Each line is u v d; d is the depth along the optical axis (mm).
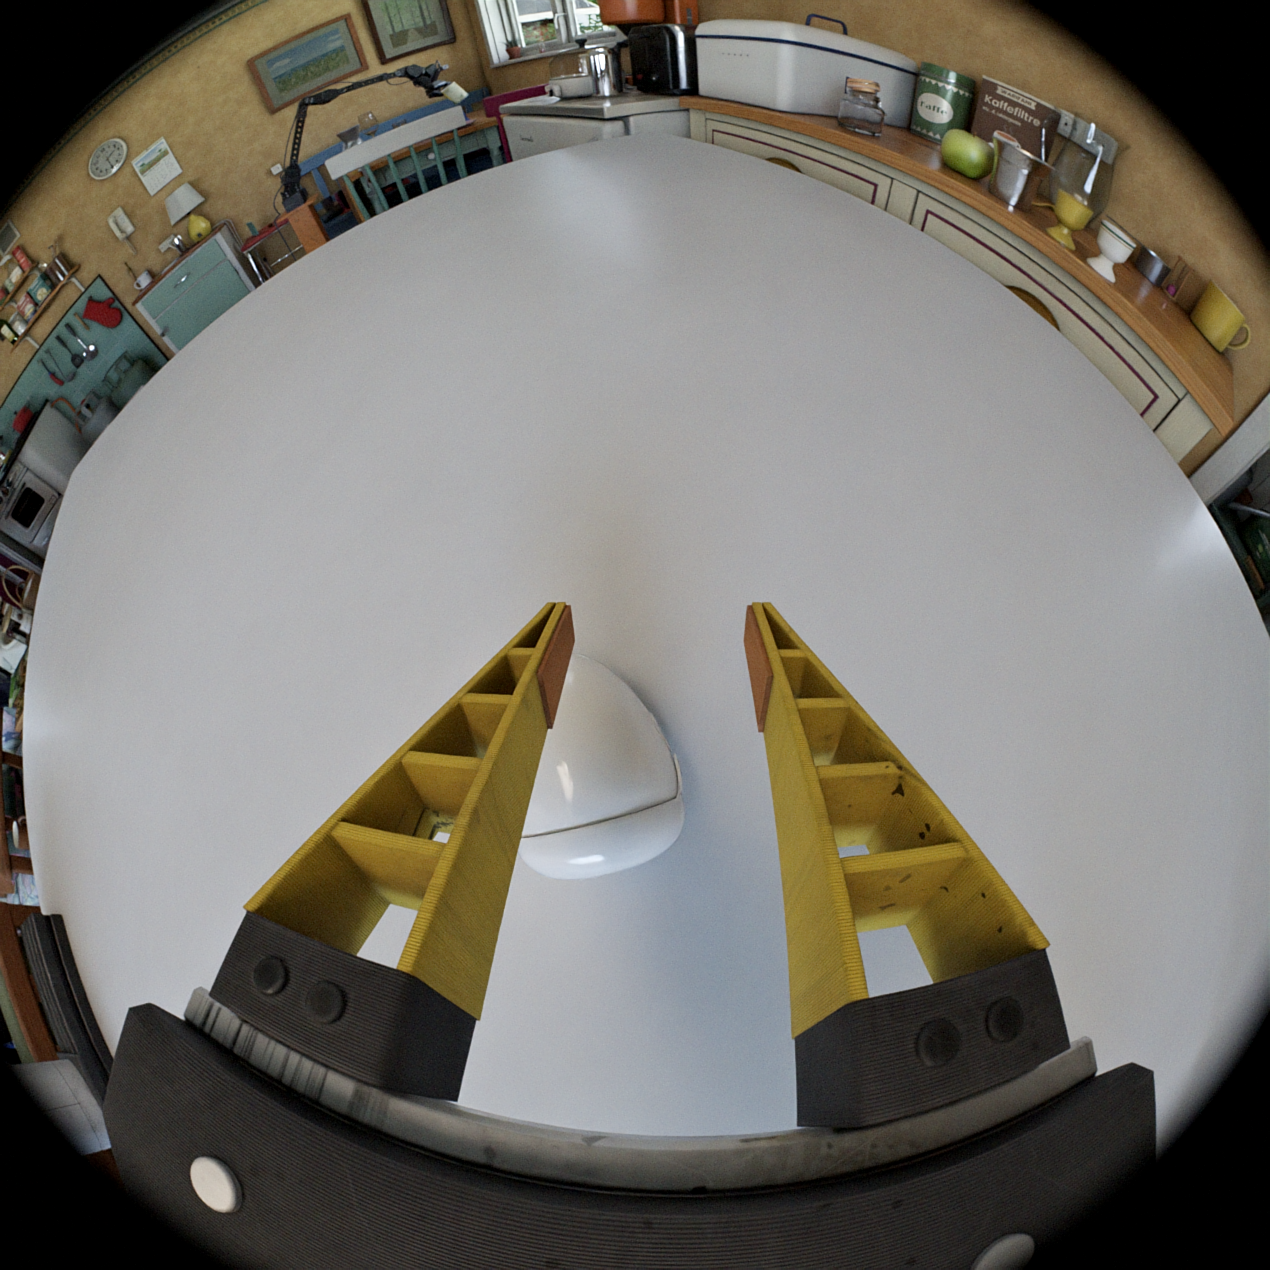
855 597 191
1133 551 181
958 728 167
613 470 225
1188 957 83
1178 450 221
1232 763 118
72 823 184
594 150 471
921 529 199
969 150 238
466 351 276
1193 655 151
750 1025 136
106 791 192
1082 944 118
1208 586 162
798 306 266
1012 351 246
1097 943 115
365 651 205
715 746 177
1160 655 157
